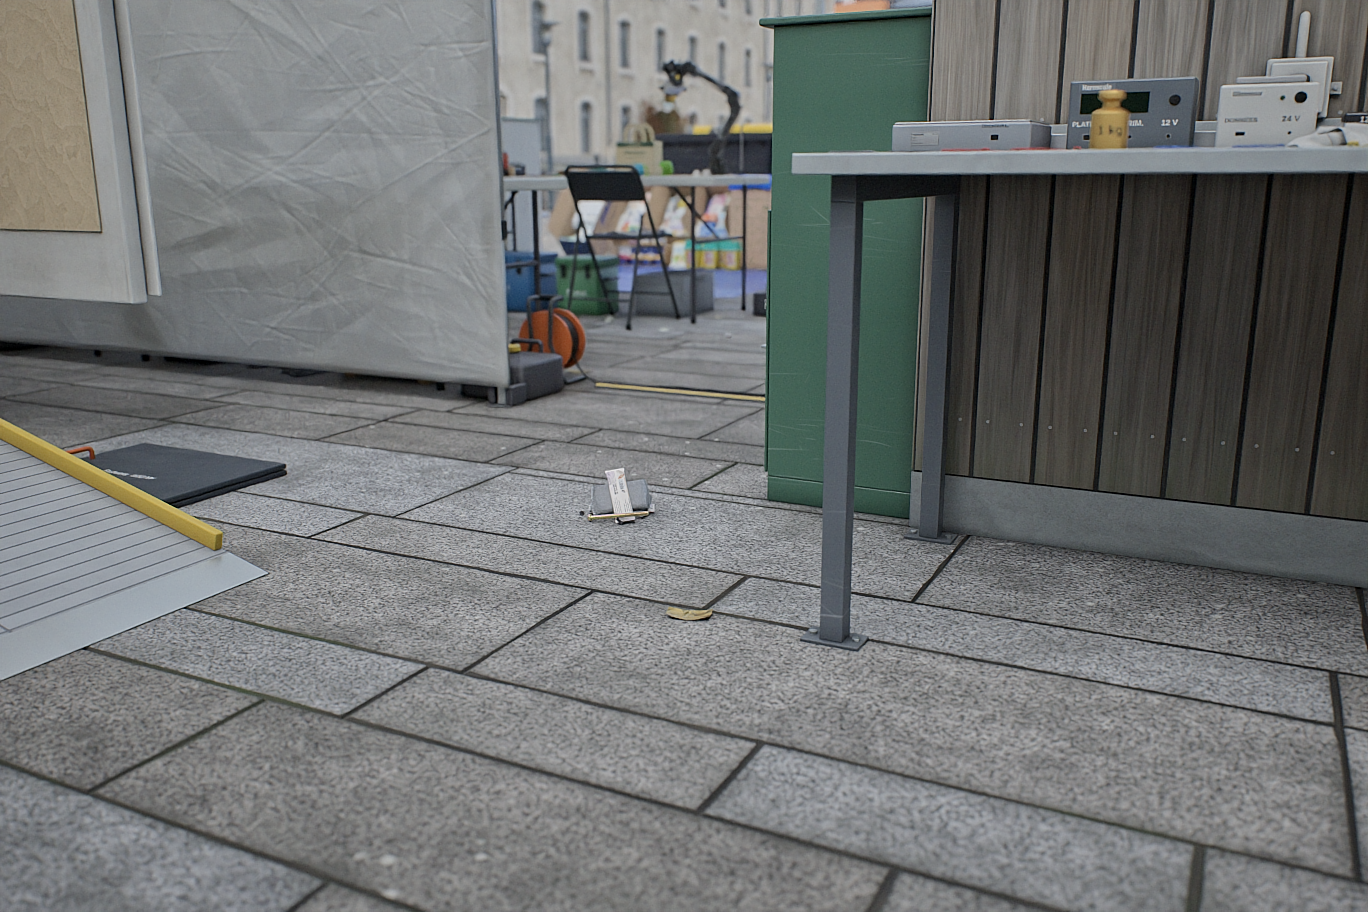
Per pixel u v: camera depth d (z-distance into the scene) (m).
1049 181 2.208
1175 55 2.065
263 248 4.107
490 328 3.730
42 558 2.086
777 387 2.623
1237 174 2.061
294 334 4.136
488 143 3.578
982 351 2.337
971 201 2.283
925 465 2.365
